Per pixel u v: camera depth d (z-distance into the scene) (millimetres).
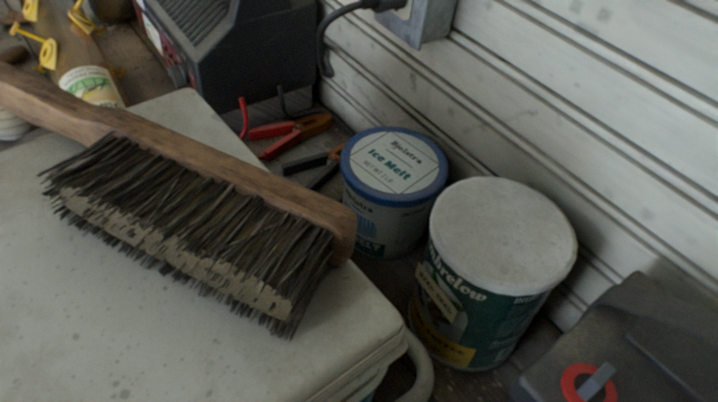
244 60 567
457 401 428
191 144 303
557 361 296
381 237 491
